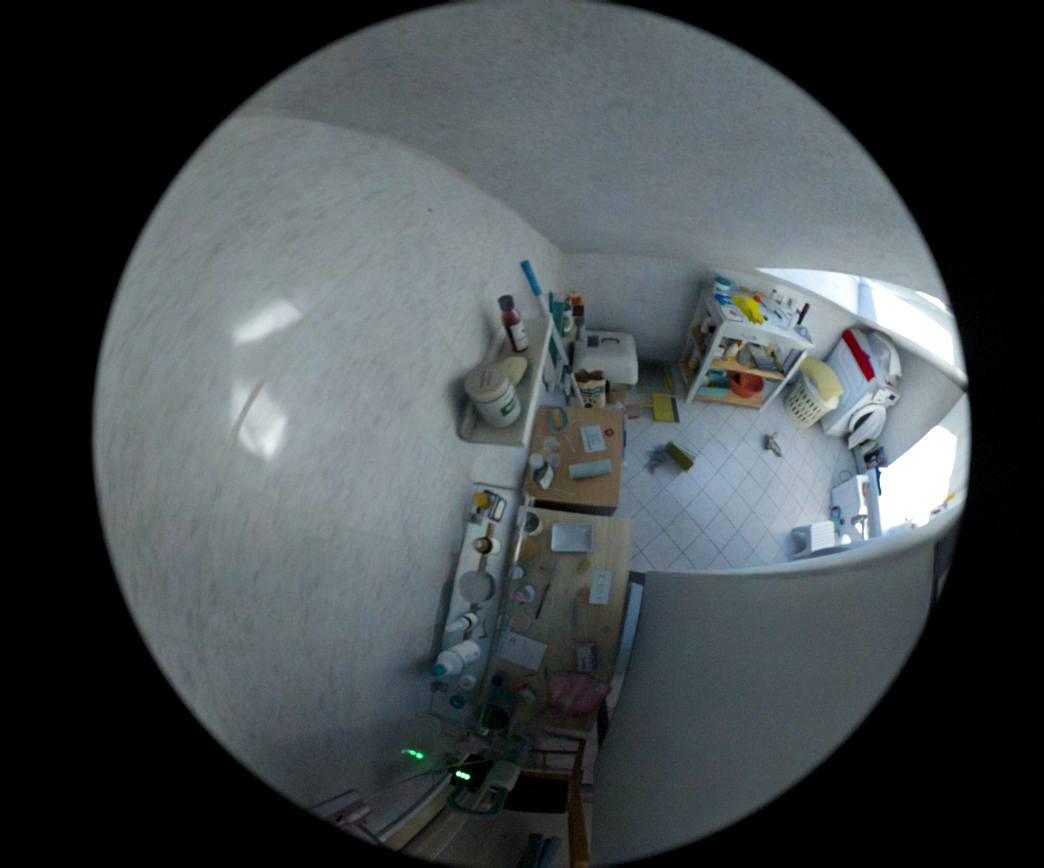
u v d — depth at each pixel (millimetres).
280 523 137
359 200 150
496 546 427
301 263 124
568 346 1846
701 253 897
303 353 155
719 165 164
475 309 454
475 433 470
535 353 543
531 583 727
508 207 506
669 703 233
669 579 484
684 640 305
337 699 124
